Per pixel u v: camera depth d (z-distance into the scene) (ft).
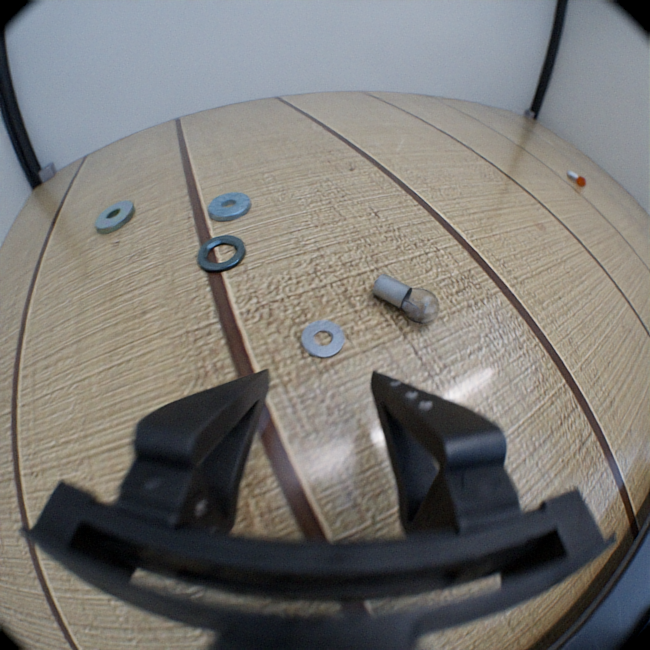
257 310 0.632
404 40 1.437
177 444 0.219
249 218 0.803
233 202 0.833
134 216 0.826
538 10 1.025
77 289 0.655
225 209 0.796
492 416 0.517
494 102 2.154
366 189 0.907
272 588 0.192
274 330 0.607
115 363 0.546
